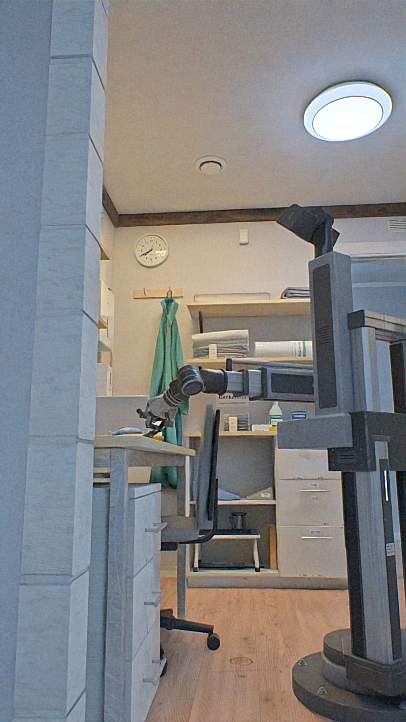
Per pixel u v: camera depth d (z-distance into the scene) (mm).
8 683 961
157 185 3327
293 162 3084
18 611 975
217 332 3243
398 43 2215
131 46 2221
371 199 3524
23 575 992
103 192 3295
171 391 1577
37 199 1144
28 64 1212
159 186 3339
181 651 1947
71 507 1005
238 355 3209
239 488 3279
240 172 3186
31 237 1128
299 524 2922
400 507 1674
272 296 3542
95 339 1167
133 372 3511
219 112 2641
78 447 1036
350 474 1533
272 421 3248
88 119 1164
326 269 1636
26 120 1184
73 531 997
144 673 1317
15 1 1248
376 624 1412
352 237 3581
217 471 3308
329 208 3591
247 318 3526
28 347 1081
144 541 1353
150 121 2706
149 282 3624
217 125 2742
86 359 1097
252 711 1470
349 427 1517
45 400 1049
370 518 1463
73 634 986
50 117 1172
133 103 2571
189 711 1473
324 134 2694
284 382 1654
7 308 1101
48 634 964
